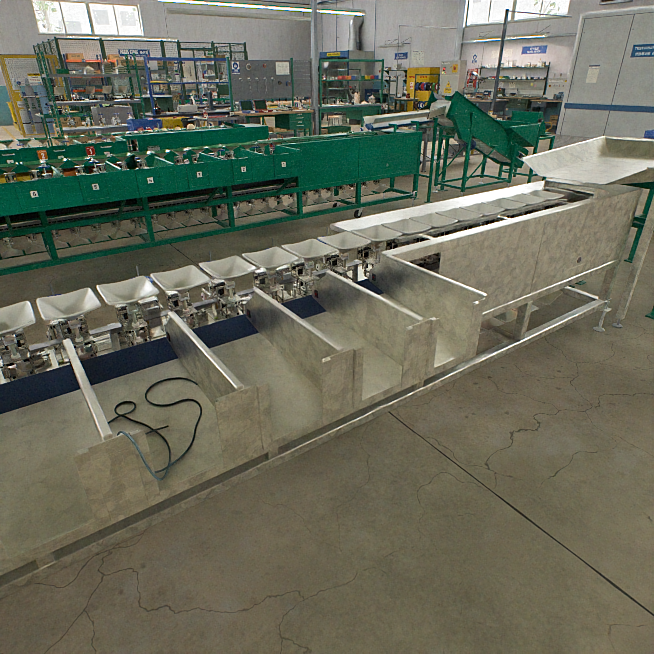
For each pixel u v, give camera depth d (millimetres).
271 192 4622
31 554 878
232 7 18864
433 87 13569
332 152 4847
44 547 888
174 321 1287
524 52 13552
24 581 1384
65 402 1219
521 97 13192
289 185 4936
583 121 9499
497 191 2639
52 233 3880
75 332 1393
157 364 1370
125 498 950
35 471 1027
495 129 6150
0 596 1359
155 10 17426
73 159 3802
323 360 1122
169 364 1372
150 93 8149
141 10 17182
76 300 1416
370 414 2036
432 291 1588
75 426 1147
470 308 1471
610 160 2837
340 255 1889
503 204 2401
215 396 1183
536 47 13239
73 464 1047
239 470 1740
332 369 1152
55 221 3835
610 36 8708
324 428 1943
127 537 1539
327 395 1164
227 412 1002
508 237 2119
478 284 2128
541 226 2239
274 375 1344
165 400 1238
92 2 16371
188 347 1268
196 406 1222
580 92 9394
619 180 2380
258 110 8665
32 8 15470
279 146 4422
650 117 8548
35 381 1268
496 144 6275
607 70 8901
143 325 1492
